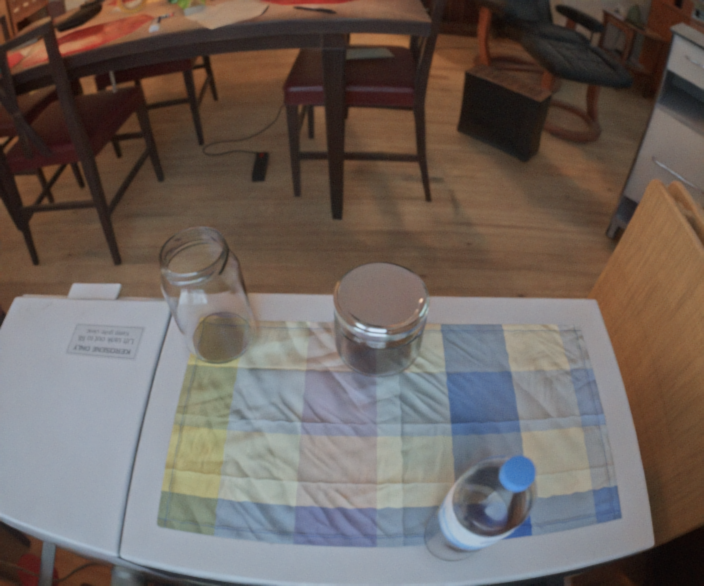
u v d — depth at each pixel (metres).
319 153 1.537
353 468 0.388
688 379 0.478
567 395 0.429
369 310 0.406
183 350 0.468
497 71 1.804
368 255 1.486
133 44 0.964
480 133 1.926
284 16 0.971
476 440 0.403
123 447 0.392
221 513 0.357
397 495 0.369
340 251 1.498
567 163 1.883
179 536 0.340
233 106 2.195
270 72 2.484
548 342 0.472
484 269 1.449
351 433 0.410
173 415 0.418
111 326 0.486
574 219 1.625
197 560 0.327
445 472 0.383
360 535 0.348
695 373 0.464
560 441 0.396
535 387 0.437
